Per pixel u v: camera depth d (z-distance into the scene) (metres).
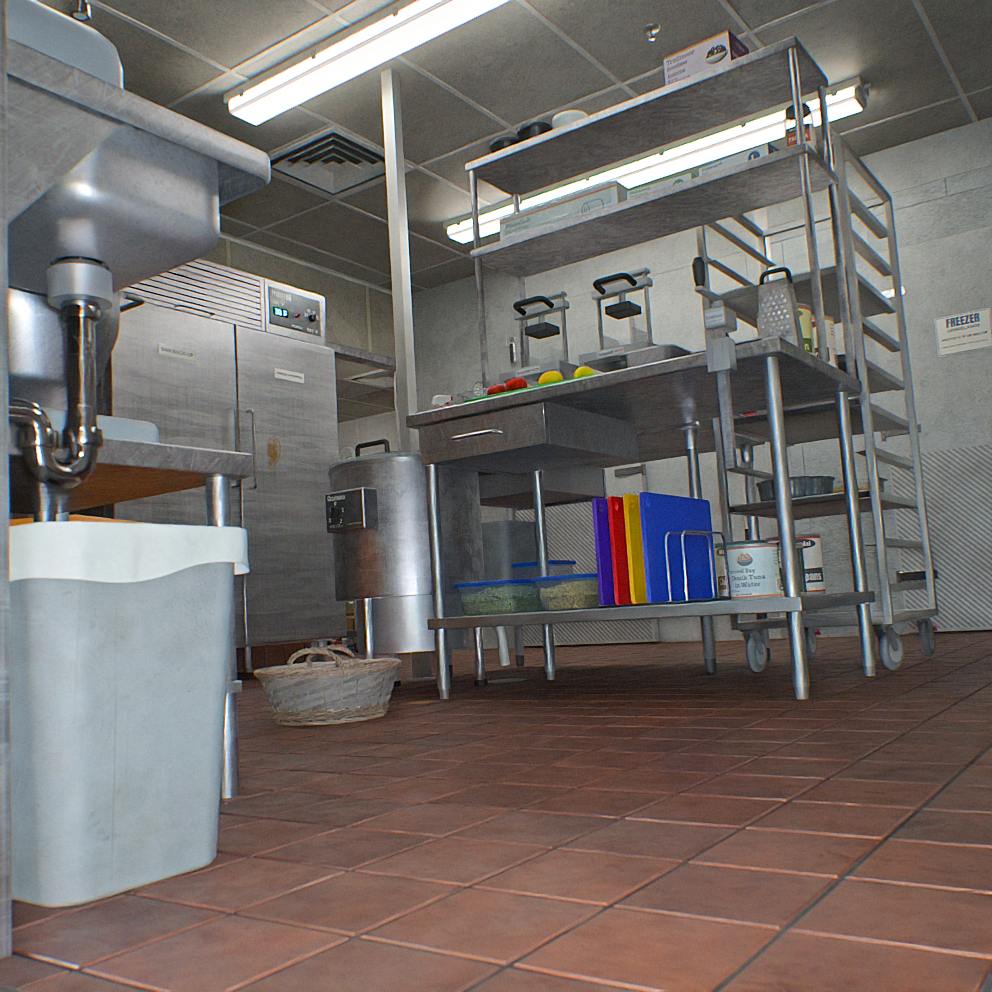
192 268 4.667
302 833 1.252
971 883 0.872
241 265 5.982
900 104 4.819
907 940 0.743
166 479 1.590
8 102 0.975
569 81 4.414
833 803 1.236
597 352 3.270
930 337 5.038
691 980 0.692
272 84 4.156
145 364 4.348
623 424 3.246
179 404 4.472
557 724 2.220
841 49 4.292
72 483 1.175
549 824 1.213
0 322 0.897
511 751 1.847
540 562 3.597
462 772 1.643
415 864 1.062
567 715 2.383
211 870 1.091
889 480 5.188
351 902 0.934
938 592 4.944
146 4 3.682
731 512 3.310
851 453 2.982
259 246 6.106
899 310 3.644
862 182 5.364
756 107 3.247
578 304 6.368
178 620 1.086
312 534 5.055
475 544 3.463
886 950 0.725
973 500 4.875
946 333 4.992
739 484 5.667
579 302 6.365
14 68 0.973
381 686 2.592
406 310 4.100
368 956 0.784
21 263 1.215
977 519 4.860
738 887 0.905
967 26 4.175
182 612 1.091
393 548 3.304
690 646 5.268
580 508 6.179
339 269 6.608
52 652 0.983
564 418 2.936
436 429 3.074
